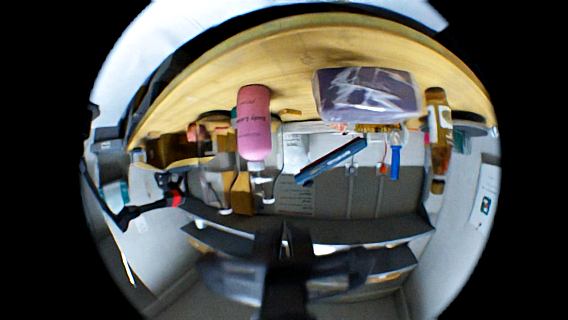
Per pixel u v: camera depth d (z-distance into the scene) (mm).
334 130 486
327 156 540
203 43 410
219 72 128
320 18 67
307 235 112
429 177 601
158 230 879
